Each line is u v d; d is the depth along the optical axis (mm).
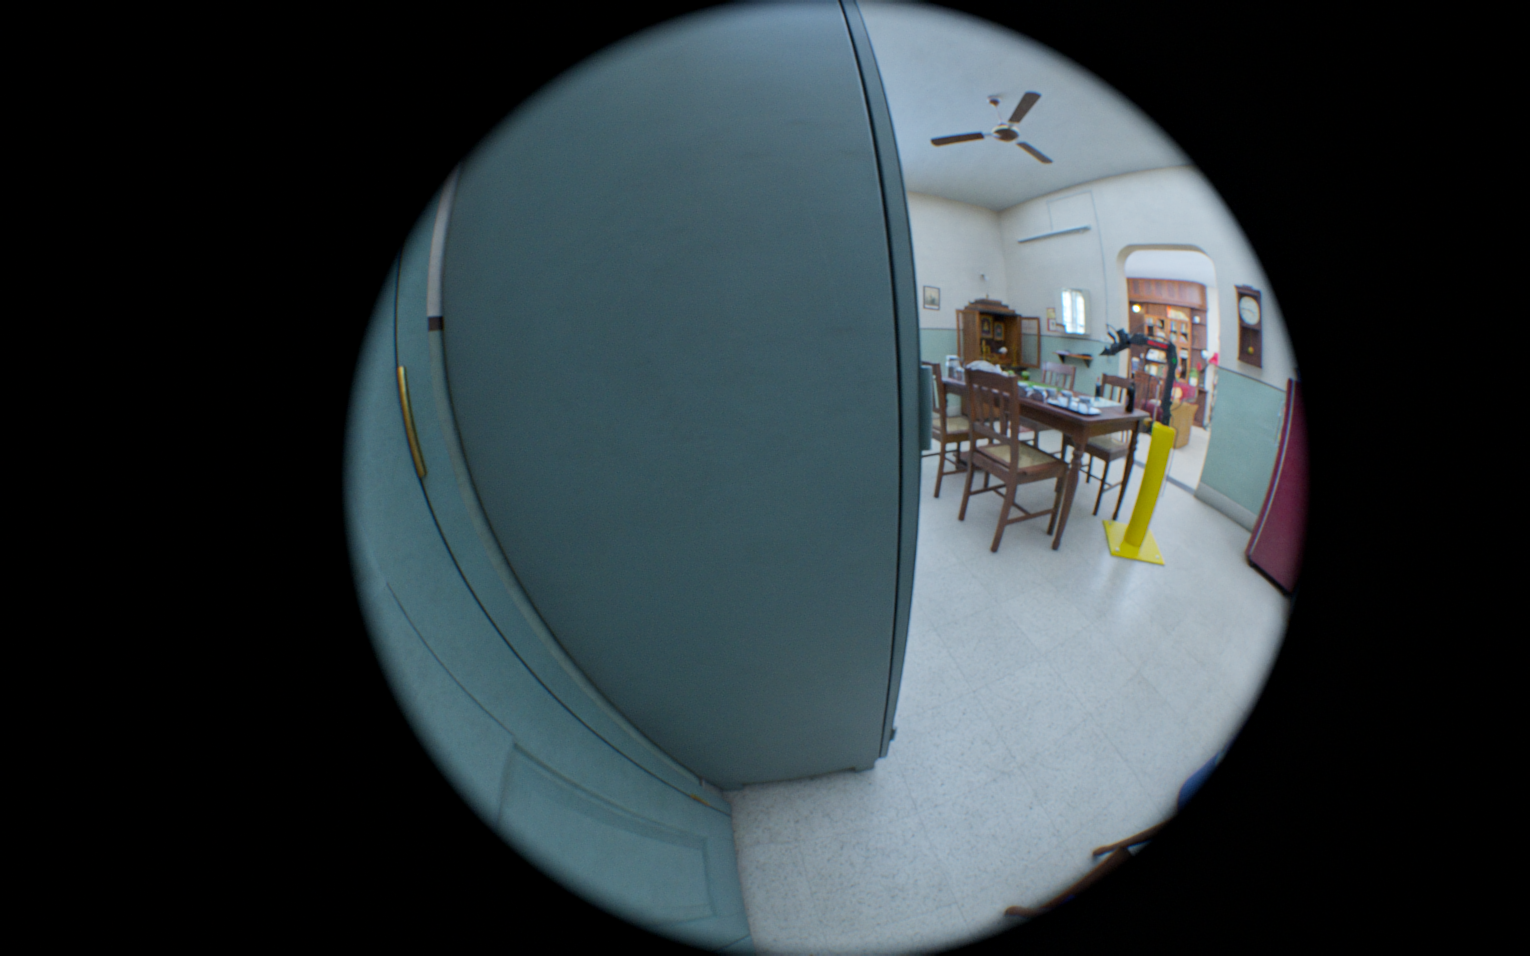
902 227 219
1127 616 935
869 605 368
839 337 248
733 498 282
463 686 106
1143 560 1186
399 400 84
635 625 314
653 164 151
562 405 214
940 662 1027
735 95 131
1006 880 239
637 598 300
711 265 204
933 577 1470
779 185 186
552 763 166
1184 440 2604
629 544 276
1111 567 1240
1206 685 414
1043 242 2648
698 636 336
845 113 159
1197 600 787
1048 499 1981
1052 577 1303
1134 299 4254
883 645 407
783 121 156
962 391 2188
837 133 169
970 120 1271
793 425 268
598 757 248
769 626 350
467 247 111
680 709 393
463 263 117
